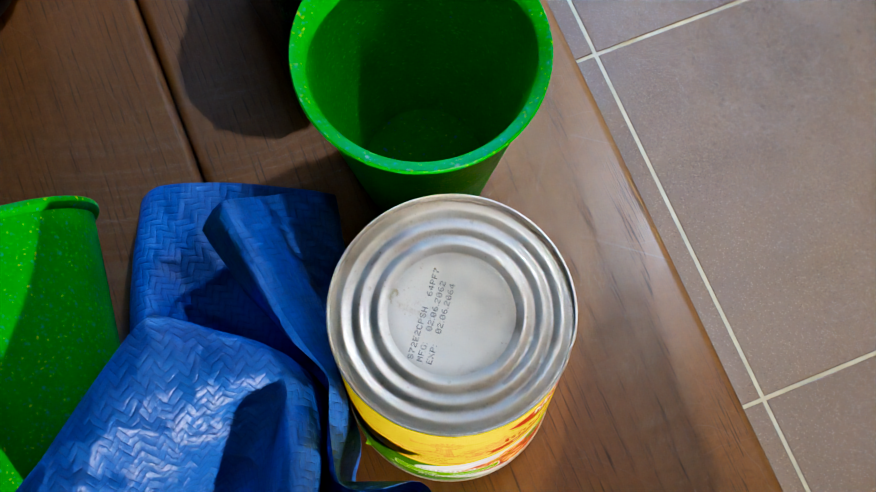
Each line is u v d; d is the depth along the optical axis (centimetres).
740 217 145.6
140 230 47.2
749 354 140.8
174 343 39.8
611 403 47.9
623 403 47.9
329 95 44.3
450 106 50.1
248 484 42.1
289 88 51.8
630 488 46.9
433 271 39.0
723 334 141.4
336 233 46.0
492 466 45.6
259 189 47.2
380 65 47.2
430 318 38.6
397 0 44.3
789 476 136.7
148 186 50.5
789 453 137.6
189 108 51.5
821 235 145.0
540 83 40.4
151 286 46.1
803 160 147.8
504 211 39.7
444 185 42.6
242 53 52.2
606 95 150.2
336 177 50.6
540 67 40.6
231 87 51.8
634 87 150.5
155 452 40.2
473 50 46.1
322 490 45.4
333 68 44.3
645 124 149.1
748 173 147.3
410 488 41.5
